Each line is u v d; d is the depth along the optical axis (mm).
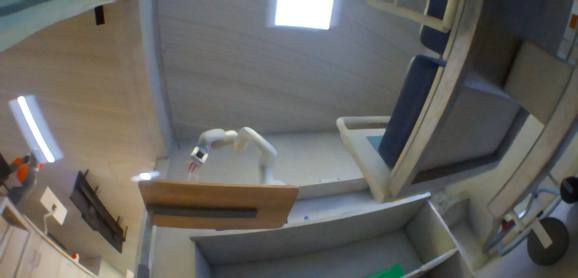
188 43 1998
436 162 725
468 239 1954
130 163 2709
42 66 1350
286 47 2328
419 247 1816
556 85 285
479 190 2005
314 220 1456
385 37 2489
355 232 1742
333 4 2093
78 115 1969
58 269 1191
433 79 503
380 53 2630
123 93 2072
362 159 829
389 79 2934
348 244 1901
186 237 1726
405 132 627
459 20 369
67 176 2428
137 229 3742
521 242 873
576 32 330
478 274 1167
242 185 989
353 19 2262
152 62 1861
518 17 321
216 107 2584
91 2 575
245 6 1921
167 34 1859
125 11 1285
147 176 2933
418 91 552
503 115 686
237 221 1157
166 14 1721
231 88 2481
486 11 305
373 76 2843
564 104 209
